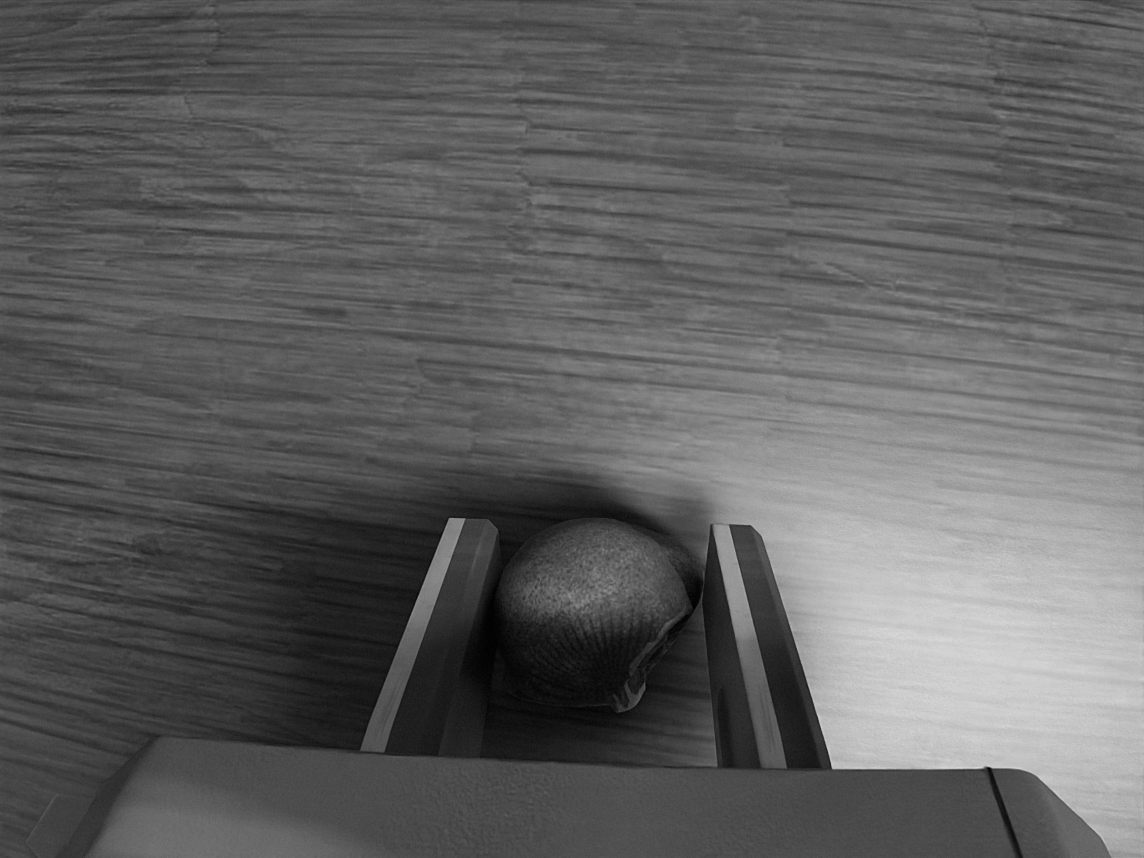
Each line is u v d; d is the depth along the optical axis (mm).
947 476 159
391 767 71
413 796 68
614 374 167
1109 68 159
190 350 179
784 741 86
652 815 67
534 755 164
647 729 162
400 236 175
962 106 163
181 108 183
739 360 165
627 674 111
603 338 168
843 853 63
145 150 184
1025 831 63
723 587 115
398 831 65
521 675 118
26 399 183
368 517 171
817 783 69
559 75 173
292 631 172
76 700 177
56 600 179
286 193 178
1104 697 152
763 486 163
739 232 166
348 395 174
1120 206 158
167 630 175
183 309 180
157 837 64
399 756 72
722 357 165
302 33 181
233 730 172
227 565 174
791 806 67
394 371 173
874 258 163
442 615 108
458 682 99
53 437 182
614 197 170
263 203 179
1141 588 153
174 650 175
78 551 179
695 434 165
